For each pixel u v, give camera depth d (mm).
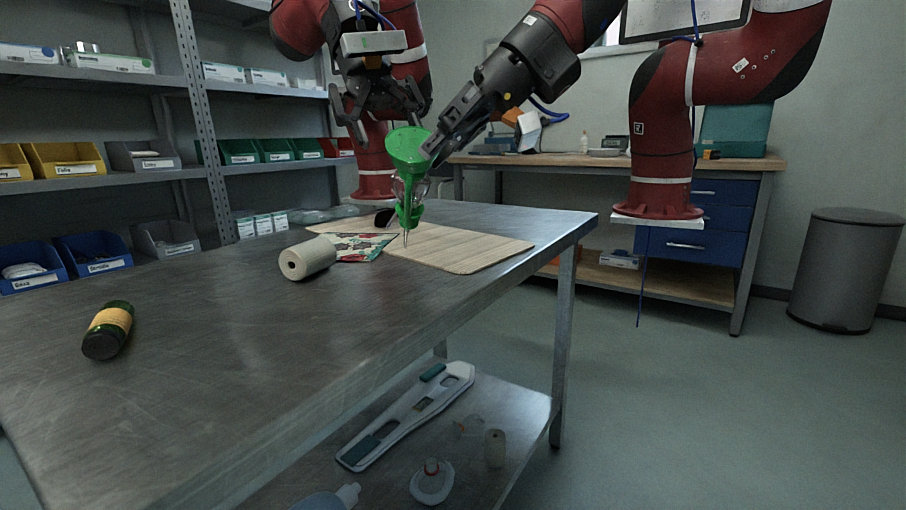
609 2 470
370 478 954
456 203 1280
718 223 1873
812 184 2145
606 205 2795
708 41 738
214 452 278
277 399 333
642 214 915
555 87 487
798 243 2245
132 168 1579
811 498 1098
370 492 917
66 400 338
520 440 1062
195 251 1798
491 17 2906
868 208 2046
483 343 1954
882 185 1995
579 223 958
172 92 1816
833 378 1621
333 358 393
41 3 1553
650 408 1469
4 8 1478
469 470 971
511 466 980
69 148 1602
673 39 814
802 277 2064
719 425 1377
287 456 1284
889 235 1795
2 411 326
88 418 315
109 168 1802
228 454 280
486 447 970
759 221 1773
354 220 1027
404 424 1115
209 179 1770
